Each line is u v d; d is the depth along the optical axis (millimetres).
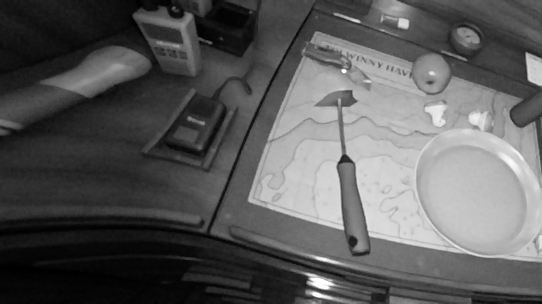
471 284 485
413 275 454
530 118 745
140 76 412
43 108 340
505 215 614
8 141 335
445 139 639
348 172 493
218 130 441
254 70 536
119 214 310
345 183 482
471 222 573
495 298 525
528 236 592
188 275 505
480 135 679
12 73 370
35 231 380
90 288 632
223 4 512
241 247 462
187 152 388
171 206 351
